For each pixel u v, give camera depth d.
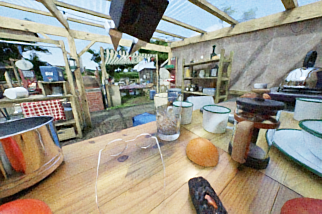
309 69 0.585
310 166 0.188
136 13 0.133
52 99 1.524
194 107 1.184
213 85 1.901
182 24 1.703
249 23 1.424
